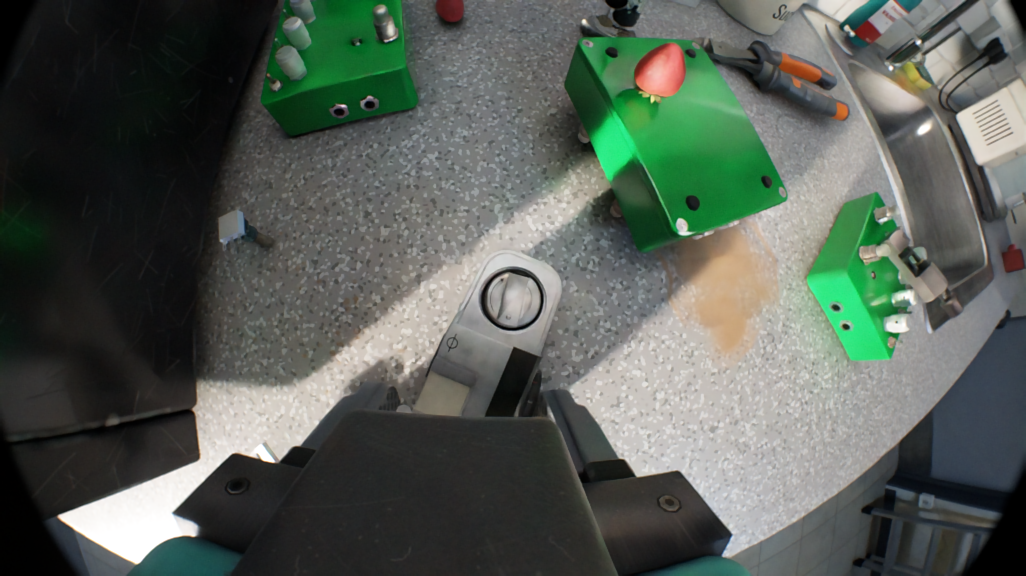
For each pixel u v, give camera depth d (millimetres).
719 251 185
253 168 166
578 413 88
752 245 190
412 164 177
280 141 172
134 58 77
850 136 242
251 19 159
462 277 165
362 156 175
